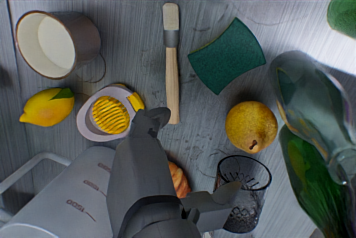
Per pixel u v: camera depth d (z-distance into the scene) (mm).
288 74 345
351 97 342
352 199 627
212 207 204
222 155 428
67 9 365
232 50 318
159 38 358
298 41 323
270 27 322
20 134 480
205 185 466
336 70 330
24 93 452
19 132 476
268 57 340
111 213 204
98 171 410
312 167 403
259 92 365
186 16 337
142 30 357
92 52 357
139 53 374
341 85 337
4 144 448
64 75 331
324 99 350
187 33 347
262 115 319
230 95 376
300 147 391
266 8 313
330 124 365
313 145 385
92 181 388
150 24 351
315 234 826
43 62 351
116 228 186
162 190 176
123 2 345
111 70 396
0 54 390
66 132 475
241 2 316
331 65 328
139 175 175
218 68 332
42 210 323
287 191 435
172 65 353
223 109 388
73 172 396
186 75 375
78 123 418
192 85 381
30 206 334
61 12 325
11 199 507
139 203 160
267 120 319
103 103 414
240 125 320
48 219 313
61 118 400
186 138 426
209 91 379
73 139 480
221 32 337
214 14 329
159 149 203
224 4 321
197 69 338
